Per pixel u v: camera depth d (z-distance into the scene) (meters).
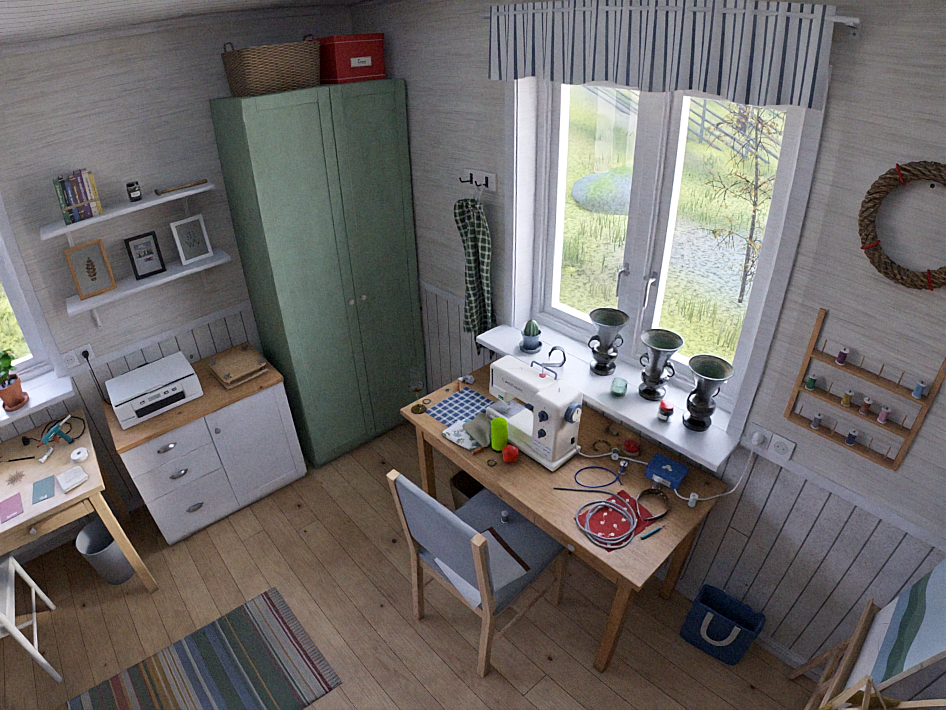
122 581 2.283
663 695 1.826
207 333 2.697
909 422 1.254
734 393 1.846
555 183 2.155
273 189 2.169
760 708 1.715
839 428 1.439
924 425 1.220
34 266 1.968
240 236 2.508
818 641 1.719
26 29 1.362
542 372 1.942
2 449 2.030
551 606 2.229
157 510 2.335
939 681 1.362
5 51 1.561
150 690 1.824
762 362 1.570
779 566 1.775
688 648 1.992
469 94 2.118
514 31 1.722
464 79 2.104
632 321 2.084
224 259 2.397
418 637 2.119
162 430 2.197
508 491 1.861
